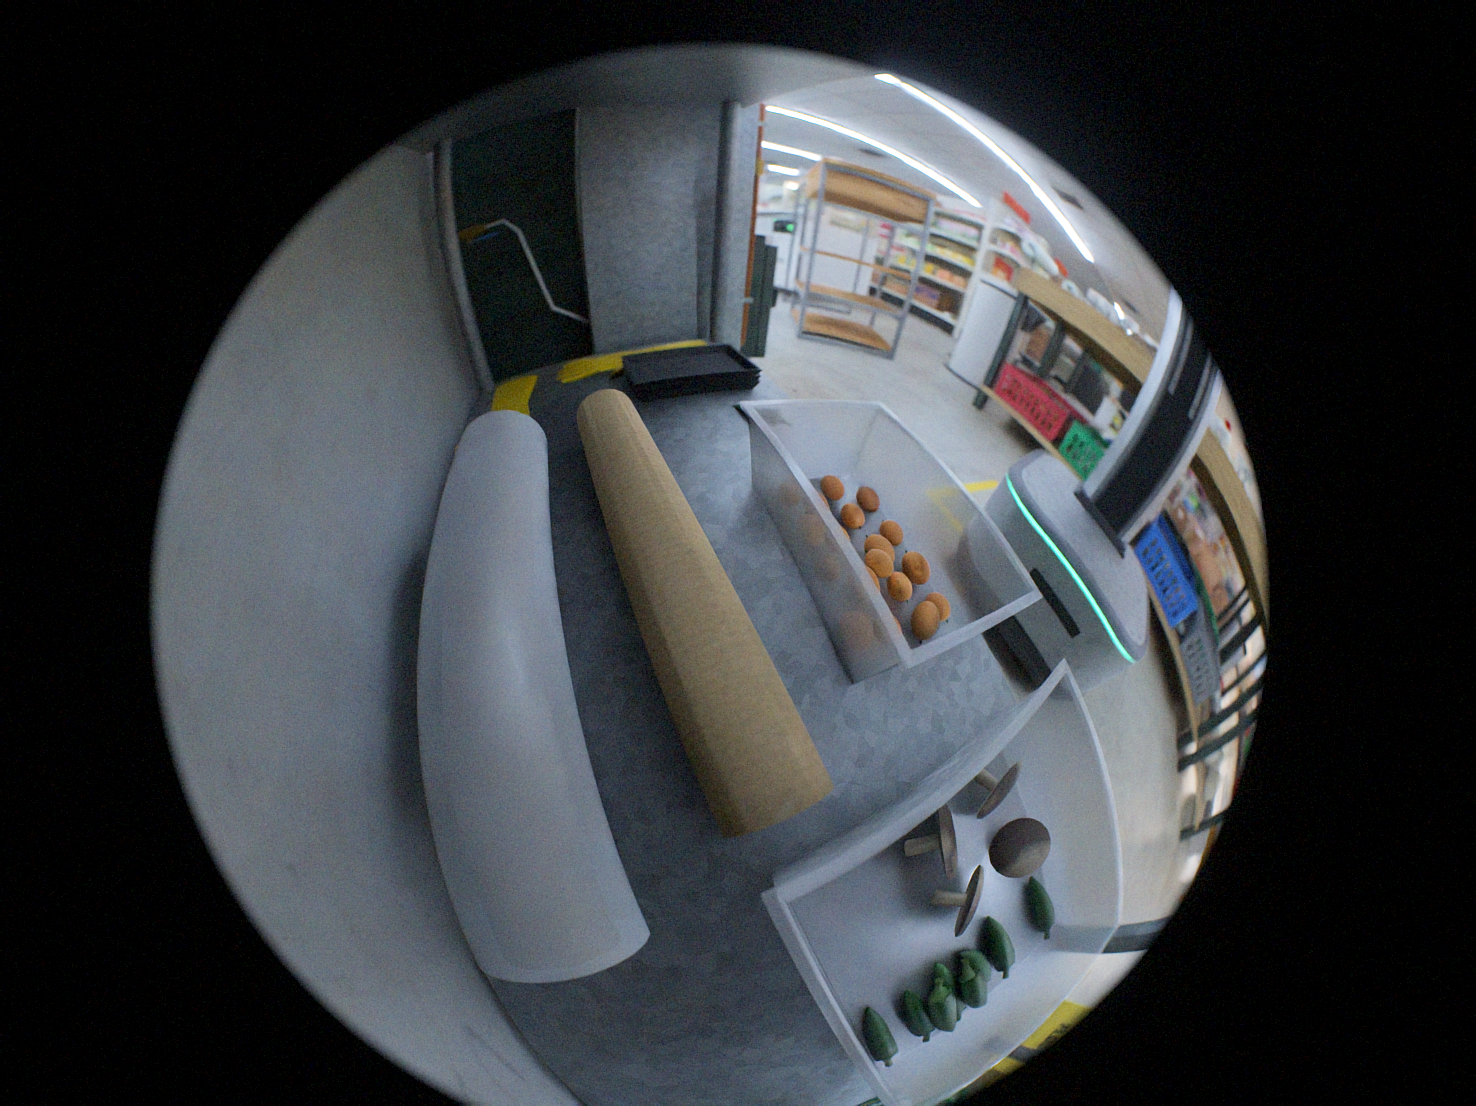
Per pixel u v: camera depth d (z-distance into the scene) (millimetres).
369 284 139
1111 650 280
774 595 315
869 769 237
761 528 356
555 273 500
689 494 378
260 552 88
